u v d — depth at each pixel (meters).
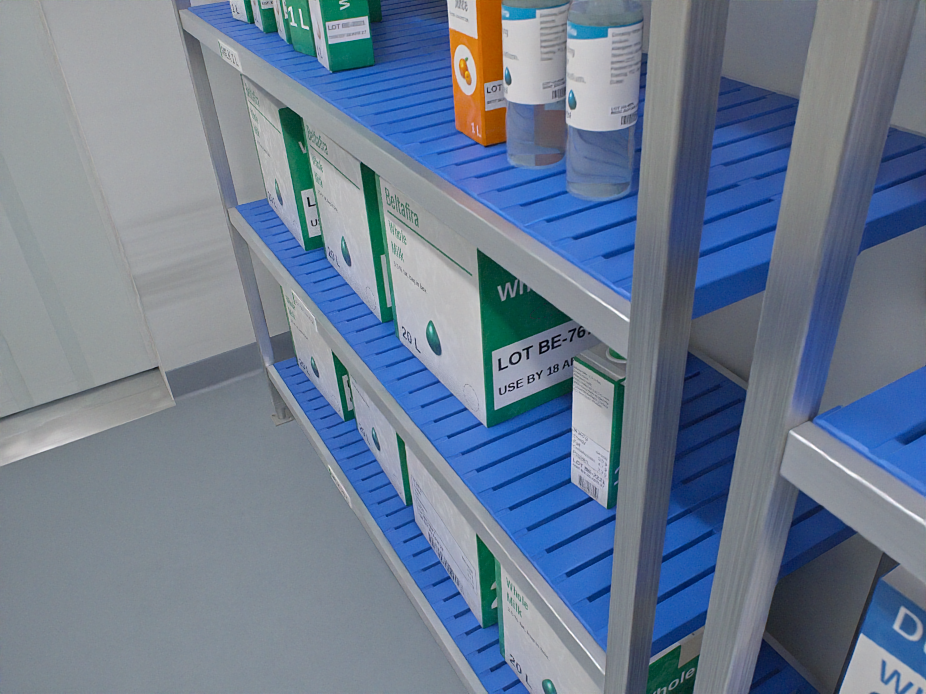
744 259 0.640
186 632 1.687
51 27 1.773
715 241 0.668
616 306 0.600
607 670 0.812
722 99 0.968
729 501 0.542
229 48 1.352
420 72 1.141
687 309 0.555
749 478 0.515
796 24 0.974
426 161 0.854
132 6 1.832
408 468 1.554
